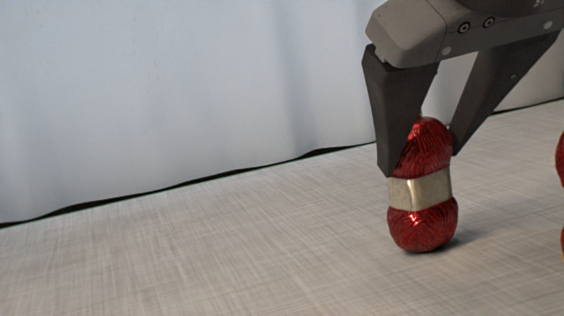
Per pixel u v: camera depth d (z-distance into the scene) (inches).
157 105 34.15
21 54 32.49
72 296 21.89
